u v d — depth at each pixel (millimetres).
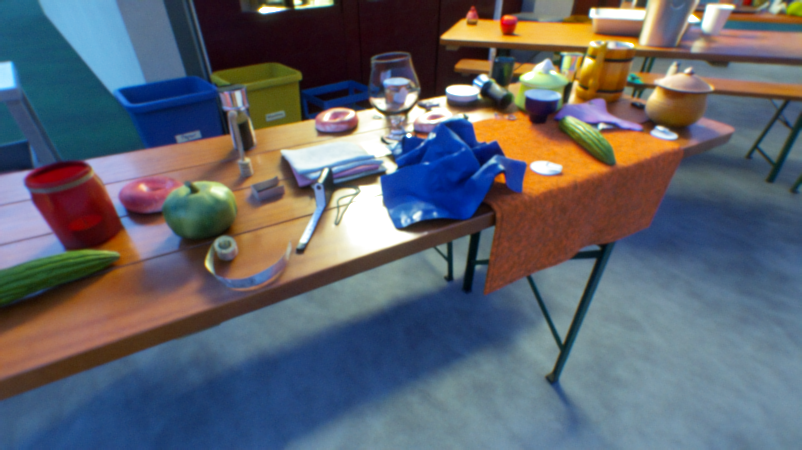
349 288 1520
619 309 1429
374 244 506
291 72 2129
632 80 2228
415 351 1281
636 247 1727
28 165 1705
